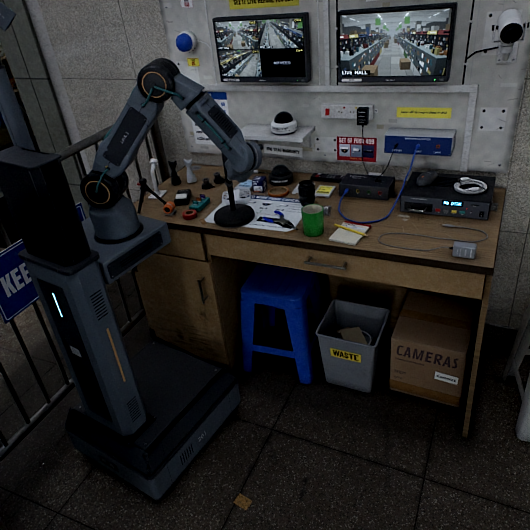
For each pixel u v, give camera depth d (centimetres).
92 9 236.8
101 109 265.5
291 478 191.6
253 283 222.7
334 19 192.8
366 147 213.5
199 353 240.4
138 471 179.8
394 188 207.4
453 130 194.0
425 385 212.6
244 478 193.6
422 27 175.7
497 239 168.6
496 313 231.1
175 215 208.3
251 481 192.2
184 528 180.0
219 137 142.6
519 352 214.3
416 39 178.4
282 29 195.7
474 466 189.0
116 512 187.8
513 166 195.4
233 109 230.6
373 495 183.1
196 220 202.5
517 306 225.0
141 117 143.7
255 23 198.9
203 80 229.4
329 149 221.0
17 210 144.1
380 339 214.7
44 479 203.0
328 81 204.2
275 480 191.6
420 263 164.7
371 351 205.6
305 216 178.5
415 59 181.7
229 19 202.6
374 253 170.0
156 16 225.0
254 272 230.0
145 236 166.3
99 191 156.0
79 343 162.1
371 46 185.6
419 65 182.2
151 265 221.7
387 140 198.9
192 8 214.1
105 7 233.4
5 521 190.1
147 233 167.4
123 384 171.6
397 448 198.0
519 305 224.4
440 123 196.3
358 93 203.3
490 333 236.5
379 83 197.9
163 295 229.1
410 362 209.9
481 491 180.9
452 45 176.5
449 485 183.7
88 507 190.8
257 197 214.7
